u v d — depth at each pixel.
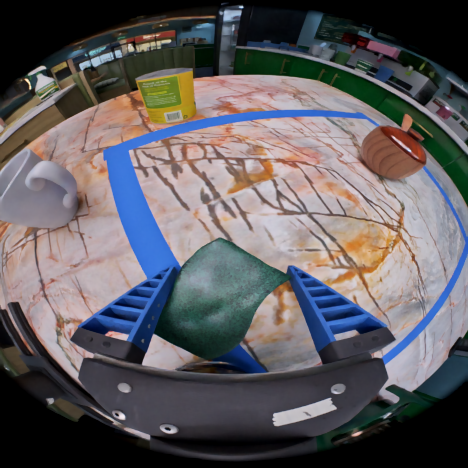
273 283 0.119
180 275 0.116
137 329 0.063
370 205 0.178
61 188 0.111
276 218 0.162
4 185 0.065
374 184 0.190
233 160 0.180
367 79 0.305
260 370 0.114
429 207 0.195
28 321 0.092
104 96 1.086
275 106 0.235
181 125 0.198
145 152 0.179
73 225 0.144
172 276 0.125
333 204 0.173
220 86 0.263
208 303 0.111
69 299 0.119
